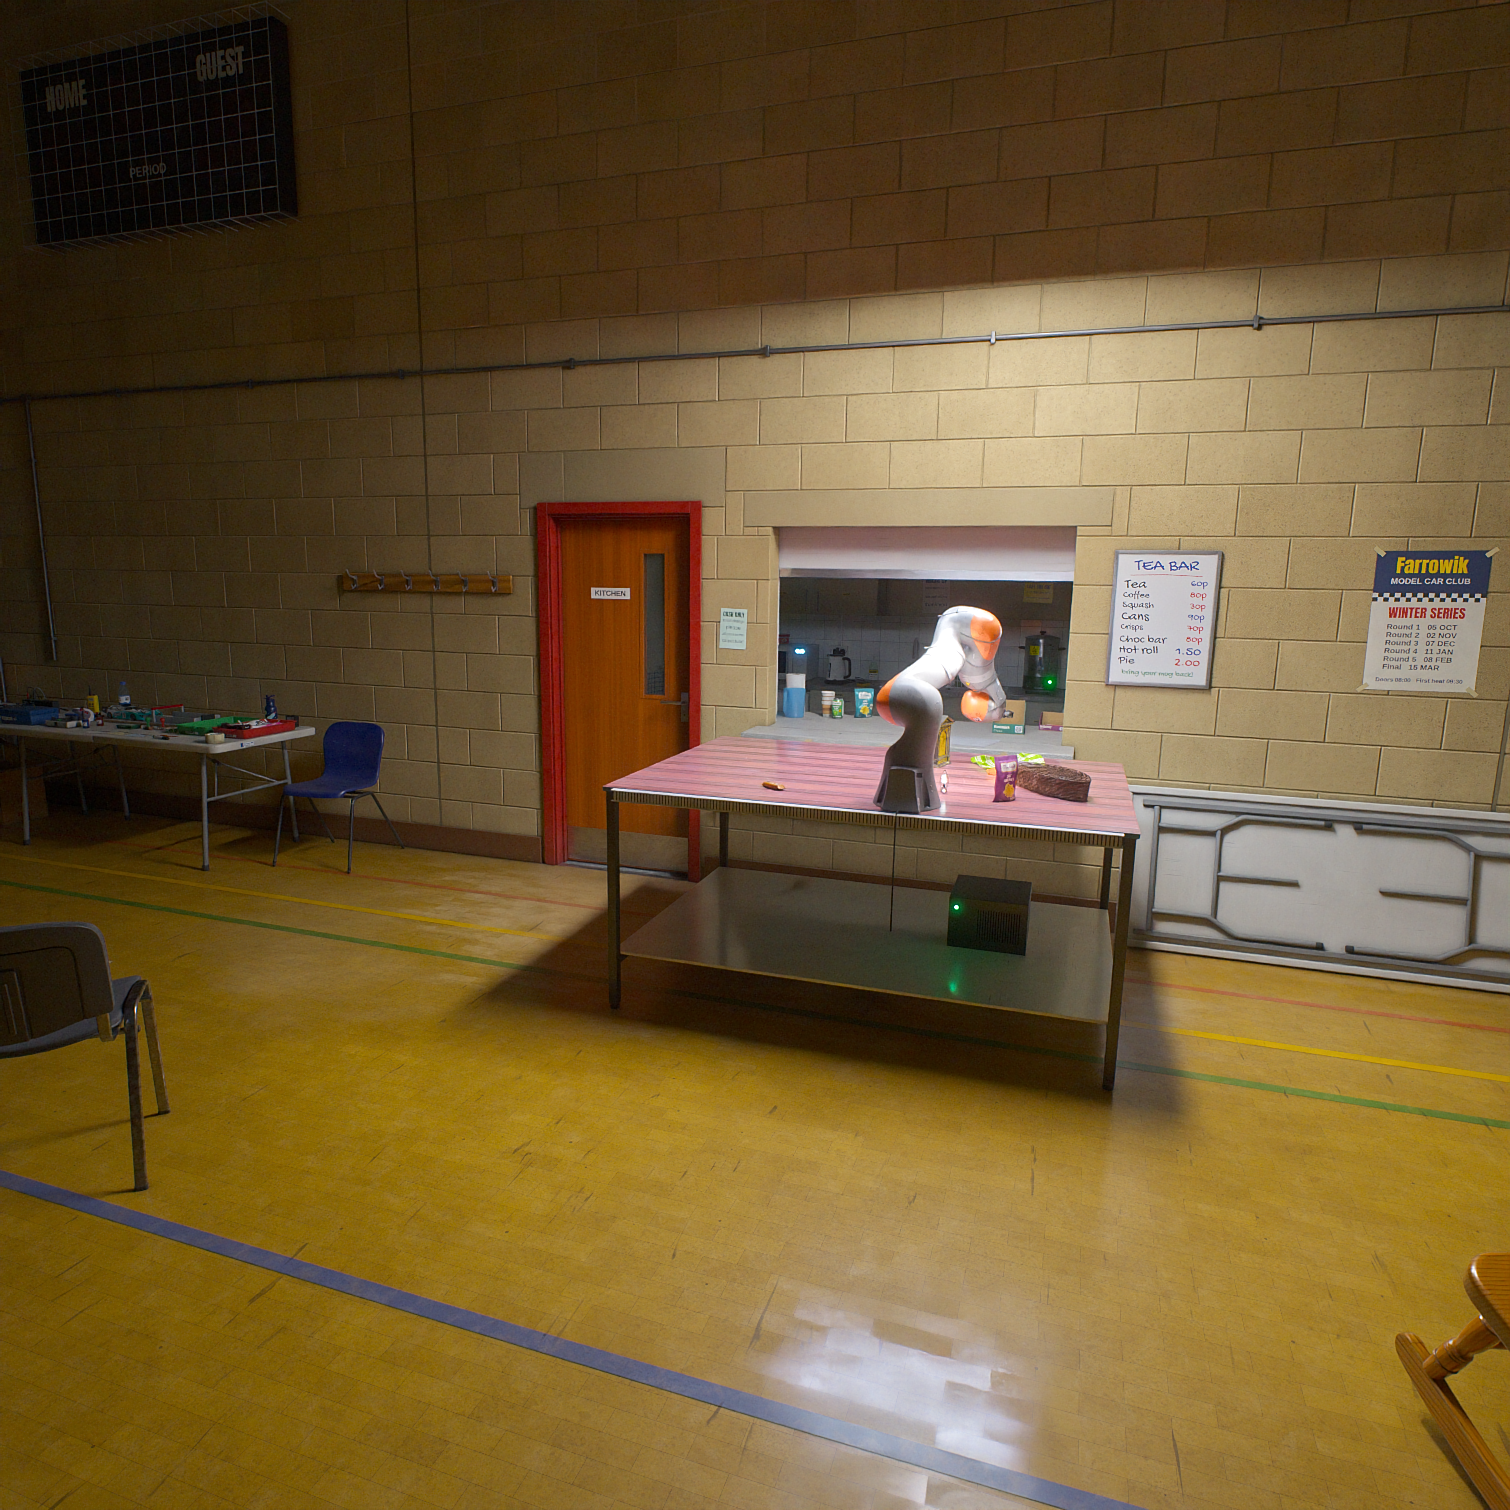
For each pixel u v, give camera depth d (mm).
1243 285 4096
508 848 5744
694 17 4636
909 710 3264
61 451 6392
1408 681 4140
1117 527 4411
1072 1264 2394
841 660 7256
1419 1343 1955
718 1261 2385
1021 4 4187
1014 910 3771
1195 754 4463
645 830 5555
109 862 5565
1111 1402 1987
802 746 4572
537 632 5464
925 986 3485
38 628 6731
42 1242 2404
